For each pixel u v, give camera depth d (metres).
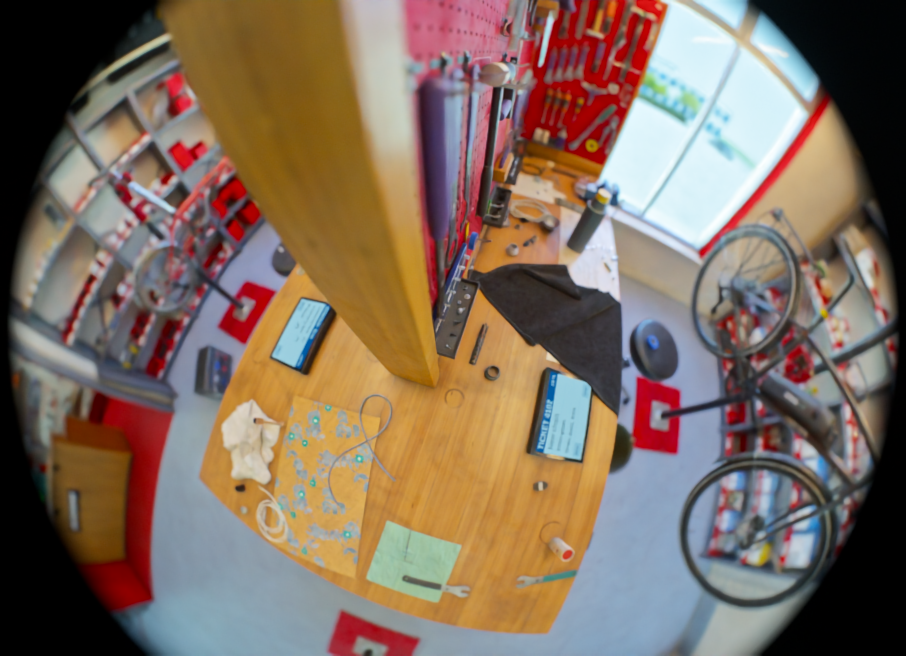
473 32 0.144
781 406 0.315
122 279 0.842
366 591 0.392
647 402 1.443
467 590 0.405
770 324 1.072
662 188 1.192
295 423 0.584
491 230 0.911
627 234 1.611
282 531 0.441
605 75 0.633
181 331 1.497
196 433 1.228
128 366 0.908
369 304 0.261
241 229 1.923
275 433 0.567
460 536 0.482
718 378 1.512
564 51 0.590
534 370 0.675
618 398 0.631
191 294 0.916
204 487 1.050
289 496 0.492
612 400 0.629
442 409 0.626
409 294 0.217
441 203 0.201
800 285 0.281
